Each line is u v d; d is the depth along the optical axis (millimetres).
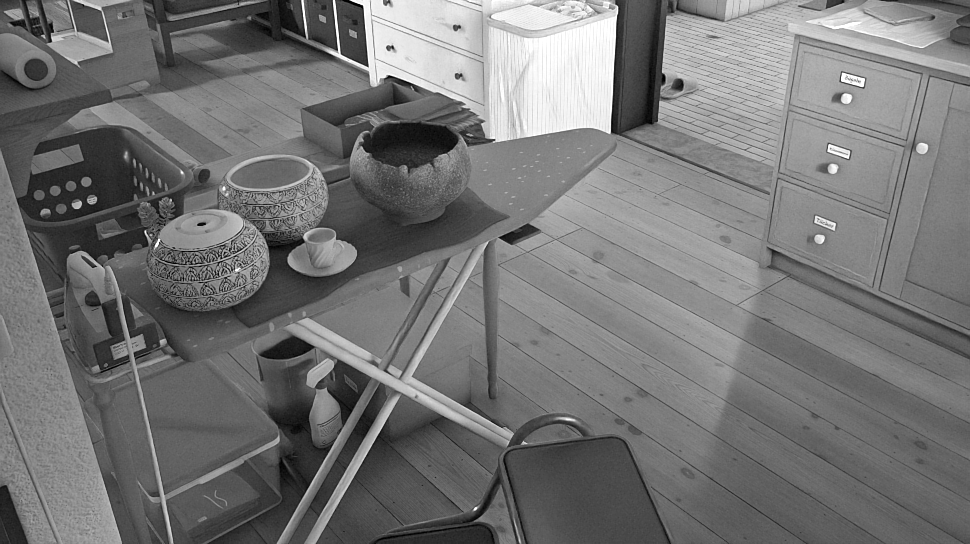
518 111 4040
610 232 3625
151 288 1636
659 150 4255
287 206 1665
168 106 4859
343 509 2416
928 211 2813
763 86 4912
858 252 3039
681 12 6072
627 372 2875
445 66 4470
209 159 4287
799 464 2521
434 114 2287
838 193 3021
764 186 3915
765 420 2674
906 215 2864
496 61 4042
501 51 3994
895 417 2675
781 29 5715
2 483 1390
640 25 4217
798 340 2997
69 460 1444
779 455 2552
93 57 4828
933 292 2885
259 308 1571
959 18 2685
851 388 2788
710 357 2931
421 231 1787
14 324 1306
